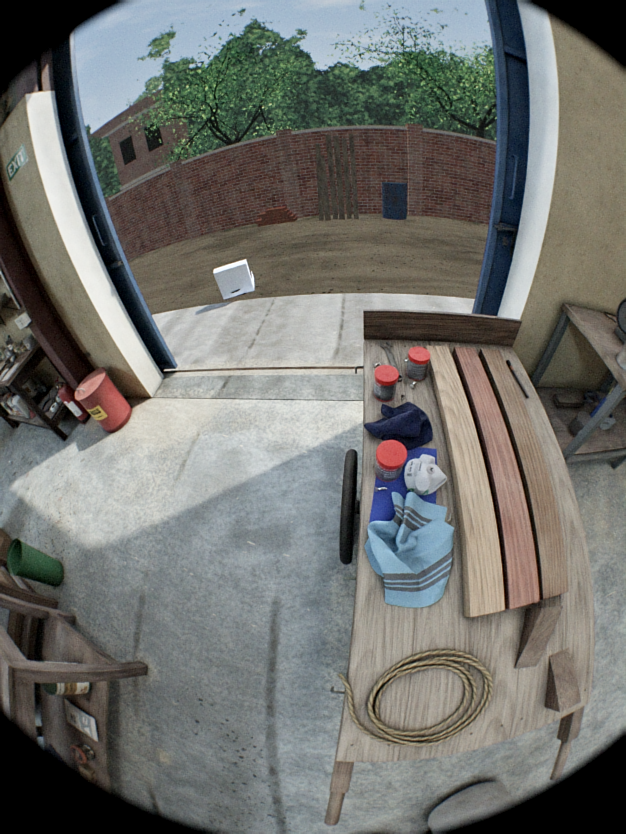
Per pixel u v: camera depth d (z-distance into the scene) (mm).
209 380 1901
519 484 579
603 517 873
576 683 169
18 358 1249
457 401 789
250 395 1754
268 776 293
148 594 922
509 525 515
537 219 732
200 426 1624
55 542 1036
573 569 411
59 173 601
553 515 498
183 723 460
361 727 265
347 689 340
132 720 387
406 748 208
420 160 4261
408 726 255
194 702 560
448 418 751
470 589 437
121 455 1510
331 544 1102
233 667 715
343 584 974
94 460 1491
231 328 2363
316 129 3995
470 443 686
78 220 890
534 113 411
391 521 561
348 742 240
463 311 2245
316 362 1914
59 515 1177
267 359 1993
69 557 987
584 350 1081
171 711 496
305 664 735
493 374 850
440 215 5327
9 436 1768
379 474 674
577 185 497
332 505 1229
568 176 488
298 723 529
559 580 383
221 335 2305
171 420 1681
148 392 1811
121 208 5251
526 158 663
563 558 416
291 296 2653
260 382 1827
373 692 324
